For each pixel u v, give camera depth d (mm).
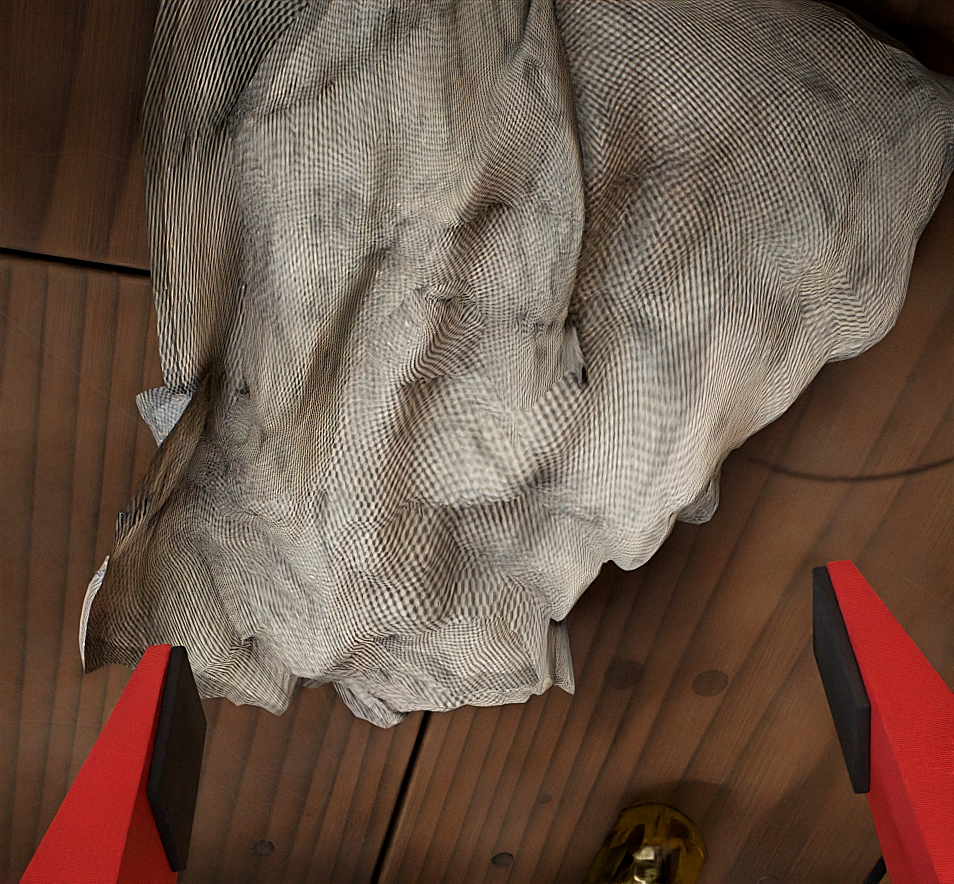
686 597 424
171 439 308
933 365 382
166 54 290
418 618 366
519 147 307
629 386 352
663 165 330
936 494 409
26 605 404
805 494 405
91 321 352
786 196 343
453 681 377
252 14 303
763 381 348
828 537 415
